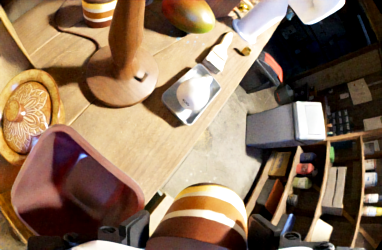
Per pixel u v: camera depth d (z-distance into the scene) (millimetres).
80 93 201
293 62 3013
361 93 912
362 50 812
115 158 214
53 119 120
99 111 213
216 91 316
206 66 331
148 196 226
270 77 1241
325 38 2388
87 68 196
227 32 407
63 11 184
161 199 299
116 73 199
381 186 353
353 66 1103
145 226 89
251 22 378
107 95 206
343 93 1349
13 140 87
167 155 254
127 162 222
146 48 269
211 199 108
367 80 924
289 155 1373
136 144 233
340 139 832
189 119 282
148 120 249
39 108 111
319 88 1885
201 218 87
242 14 505
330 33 2154
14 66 91
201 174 1211
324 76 1668
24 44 138
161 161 248
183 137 274
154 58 274
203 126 298
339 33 1915
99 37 225
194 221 84
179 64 298
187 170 1161
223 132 1391
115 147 217
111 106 218
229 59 377
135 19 112
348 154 896
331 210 637
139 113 244
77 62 202
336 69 1404
